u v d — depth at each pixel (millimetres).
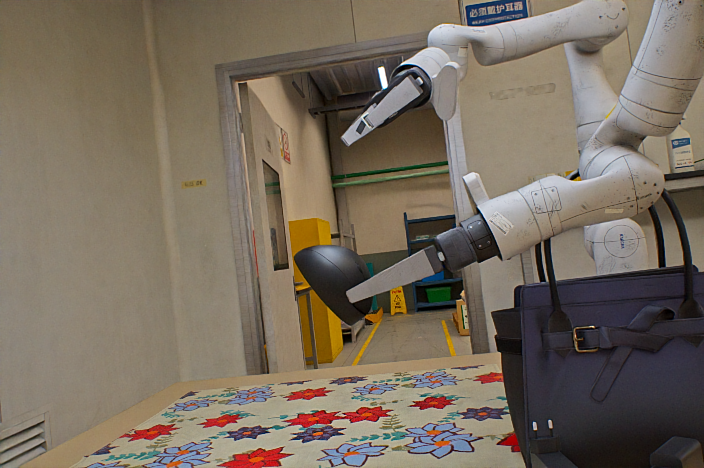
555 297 779
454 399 1196
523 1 2645
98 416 2055
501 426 986
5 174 1731
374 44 2718
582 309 780
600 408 751
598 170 694
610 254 1069
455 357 1655
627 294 771
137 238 2496
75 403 1934
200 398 1492
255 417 1236
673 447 587
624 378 754
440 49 985
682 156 2267
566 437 756
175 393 1599
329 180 11394
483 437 921
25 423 1687
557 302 777
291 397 1385
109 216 2289
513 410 818
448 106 926
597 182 669
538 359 781
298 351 3632
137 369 2364
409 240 11578
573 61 1151
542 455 680
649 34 623
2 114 1749
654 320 747
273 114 7199
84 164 2158
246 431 1136
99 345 2114
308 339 6657
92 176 2202
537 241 704
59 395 1857
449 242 672
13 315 1694
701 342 746
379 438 997
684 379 741
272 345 2852
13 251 1726
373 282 696
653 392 743
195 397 1511
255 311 2768
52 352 1848
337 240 11505
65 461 1077
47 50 2013
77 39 2212
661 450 582
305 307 6673
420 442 952
